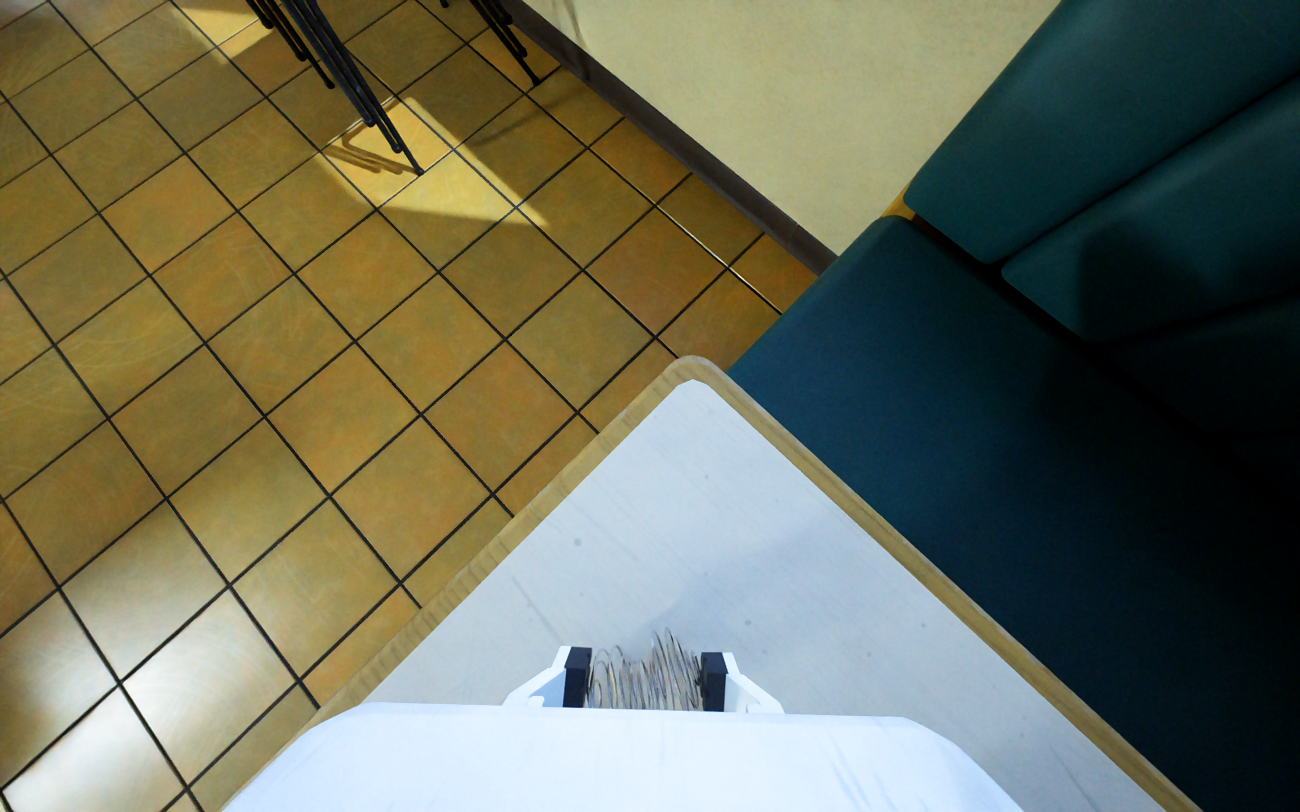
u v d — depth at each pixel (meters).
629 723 0.108
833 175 0.773
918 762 0.102
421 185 1.092
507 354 0.989
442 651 0.176
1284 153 0.299
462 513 0.908
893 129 0.625
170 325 1.006
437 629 0.178
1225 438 0.541
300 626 0.859
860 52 0.578
